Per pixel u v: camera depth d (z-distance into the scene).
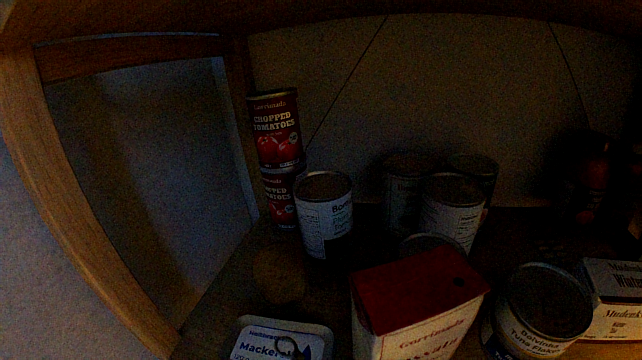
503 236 0.313
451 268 0.132
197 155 0.380
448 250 0.145
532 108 0.306
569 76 0.262
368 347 0.123
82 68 0.136
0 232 0.114
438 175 0.290
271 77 0.400
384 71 0.350
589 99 0.263
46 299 0.148
